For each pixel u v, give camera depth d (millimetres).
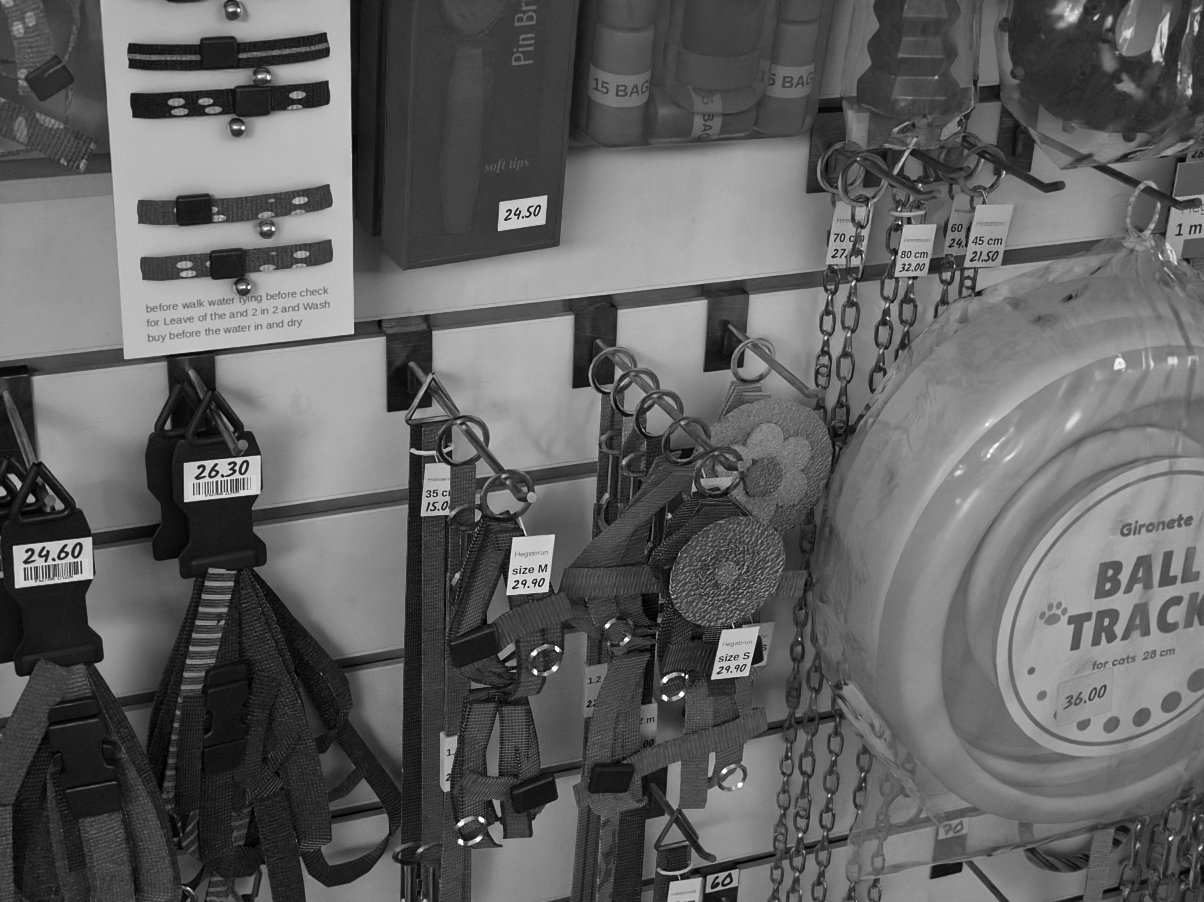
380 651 1139
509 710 988
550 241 992
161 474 1002
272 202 919
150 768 1012
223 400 984
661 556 991
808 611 1224
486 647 963
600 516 1116
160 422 990
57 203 966
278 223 929
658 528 1058
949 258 1158
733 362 1107
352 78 997
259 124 906
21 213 961
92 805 963
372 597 1123
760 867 1321
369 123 973
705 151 1090
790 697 1272
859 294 1167
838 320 1169
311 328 957
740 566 982
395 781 1181
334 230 941
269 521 1083
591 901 1247
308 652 1090
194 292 927
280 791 1089
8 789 946
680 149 1083
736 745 1109
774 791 1299
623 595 1037
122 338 1006
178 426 1033
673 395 1037
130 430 1027
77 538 920
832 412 1146
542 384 1110
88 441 1021
